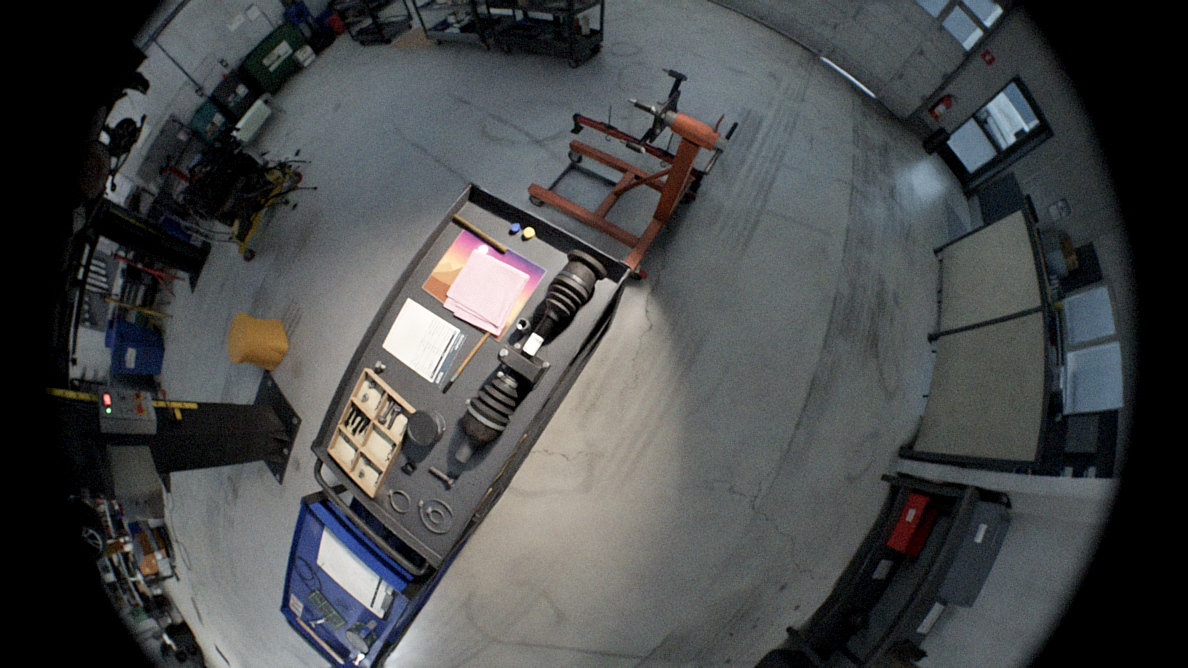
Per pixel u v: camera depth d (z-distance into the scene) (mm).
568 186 1725
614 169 1752
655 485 1466
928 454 1188
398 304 731
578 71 1931
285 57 1857
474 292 723
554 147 1779
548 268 748
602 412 1524
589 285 664
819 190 1782
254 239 1700
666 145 1795
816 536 1394
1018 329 677
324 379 1521
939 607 529
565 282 641
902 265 1710
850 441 1494
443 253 754
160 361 1407
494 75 1930
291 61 2017
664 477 1473
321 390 1509
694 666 1234
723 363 1569
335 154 1820
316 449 633
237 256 1676
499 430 615
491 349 715
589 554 1399
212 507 1242
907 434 1491
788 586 1336
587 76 1919
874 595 1082
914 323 1631
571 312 731
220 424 897
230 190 1090
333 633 537
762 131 1858
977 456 776
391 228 1683
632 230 1682
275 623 1066
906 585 970
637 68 1950
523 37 1786
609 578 1374
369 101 1930
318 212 1720
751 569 1371
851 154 1882
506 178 1737
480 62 1974
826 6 1478
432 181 1739
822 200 1767
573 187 1724
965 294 1270
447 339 716
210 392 1454
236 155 952
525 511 1435
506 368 701
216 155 905
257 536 1266
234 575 1110
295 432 1436
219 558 1116
